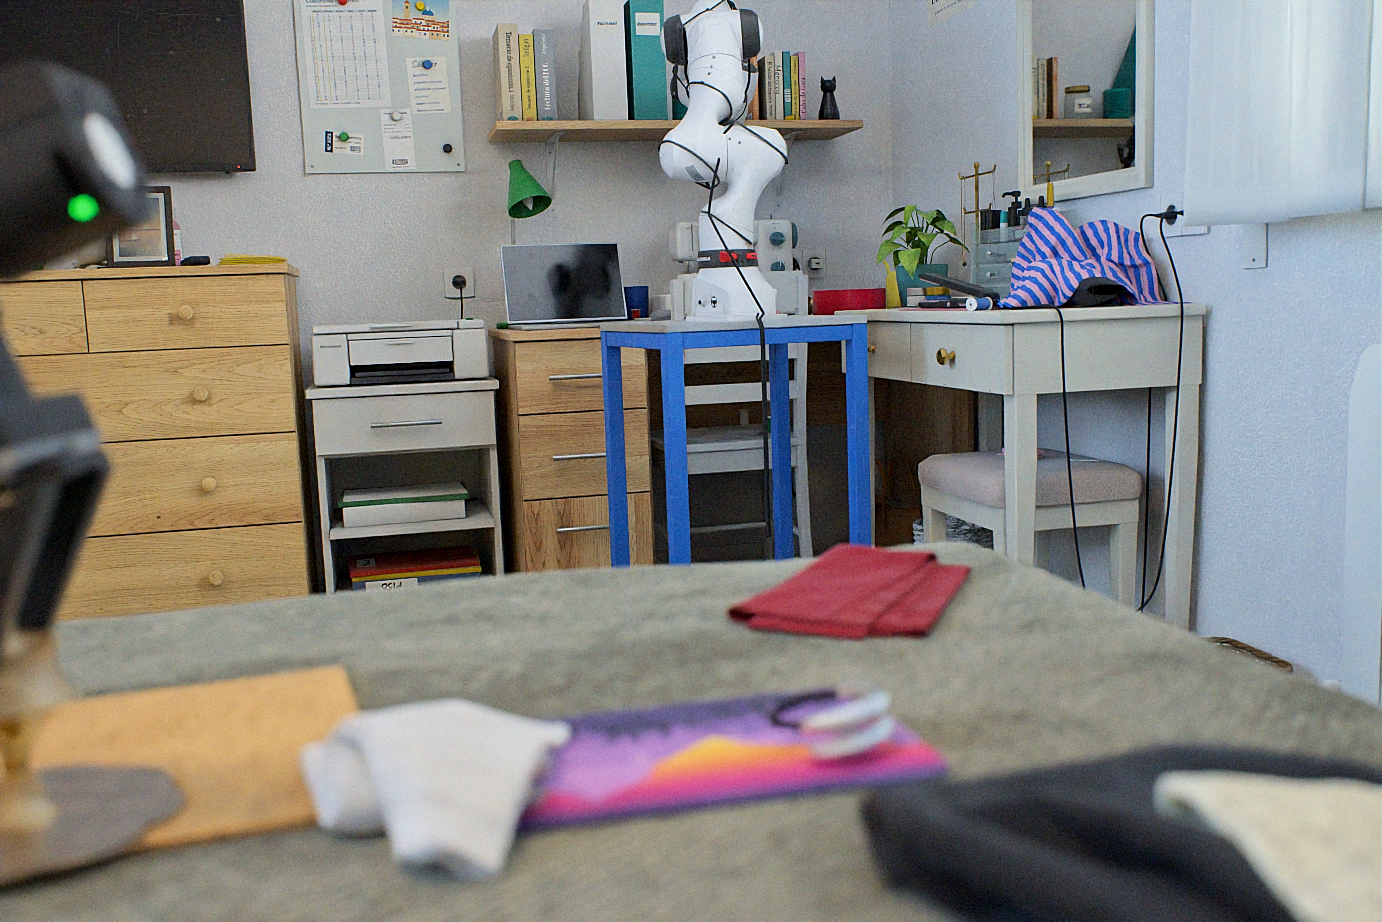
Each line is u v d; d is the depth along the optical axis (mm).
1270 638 2295
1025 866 396
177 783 557
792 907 434
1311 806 421
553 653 757
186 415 2973
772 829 498
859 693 588
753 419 3715
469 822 470
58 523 532
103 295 2900
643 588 909
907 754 568
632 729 615
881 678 685
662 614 844
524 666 732
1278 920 361
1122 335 2355
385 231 3473
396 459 3514
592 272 3396
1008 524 2379
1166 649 716
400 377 3137
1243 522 2347
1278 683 642
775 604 814
